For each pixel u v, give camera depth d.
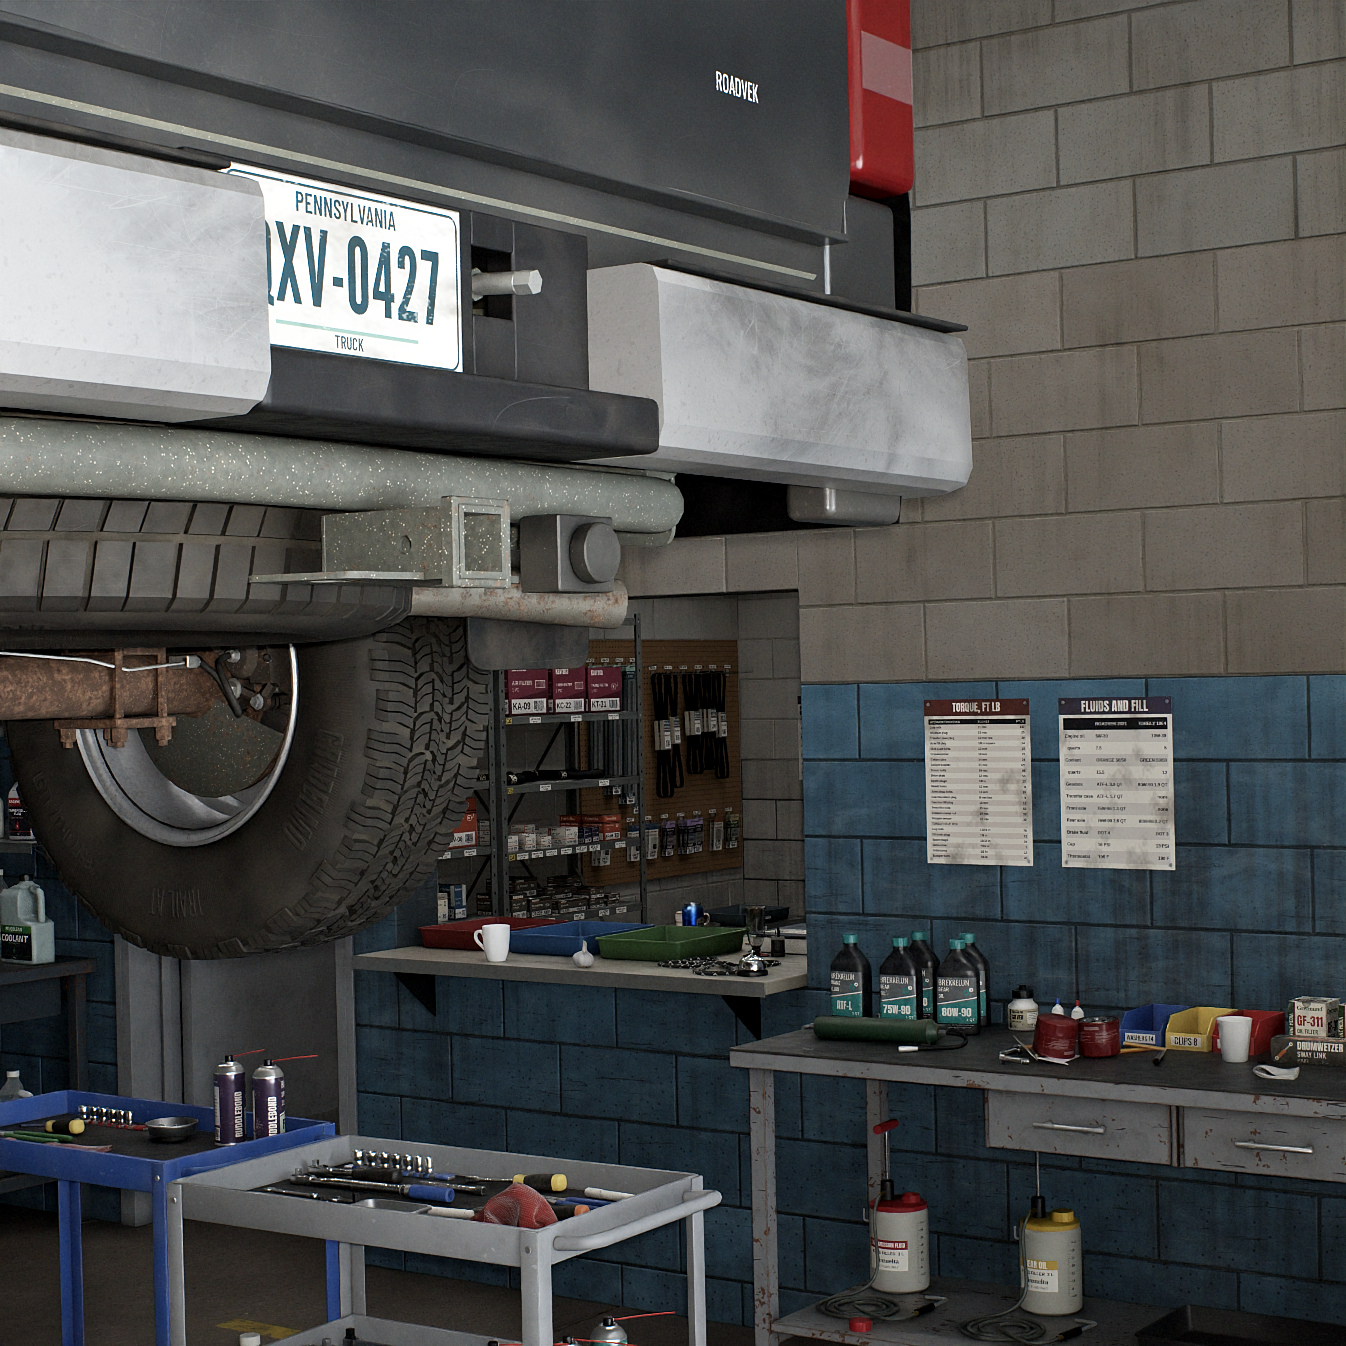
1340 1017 5.417
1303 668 5.605
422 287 2.188
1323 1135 4.967
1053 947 5.982
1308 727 5.605
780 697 12.112
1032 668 6.008
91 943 8.005
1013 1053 5.535
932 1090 6.182
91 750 3.536
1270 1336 5.459
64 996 8.085
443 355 2.210
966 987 5.870
